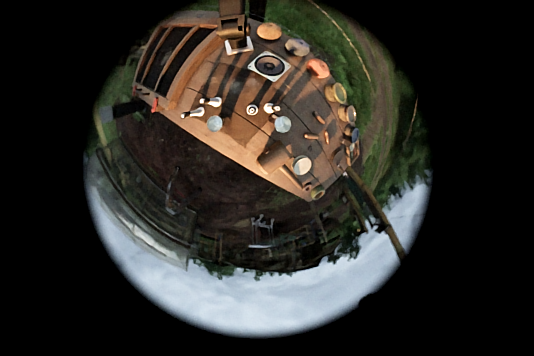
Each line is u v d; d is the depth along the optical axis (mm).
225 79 197
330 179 492
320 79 183
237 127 301
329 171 448
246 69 181
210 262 14771
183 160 1229
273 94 241
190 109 236
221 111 264
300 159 356
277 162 296
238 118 285
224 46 97
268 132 319
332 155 378
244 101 253
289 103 259
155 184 1380
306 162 366
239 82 211
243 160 376
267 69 169
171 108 190
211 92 218
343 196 2294
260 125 303
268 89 231
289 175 380
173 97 158
